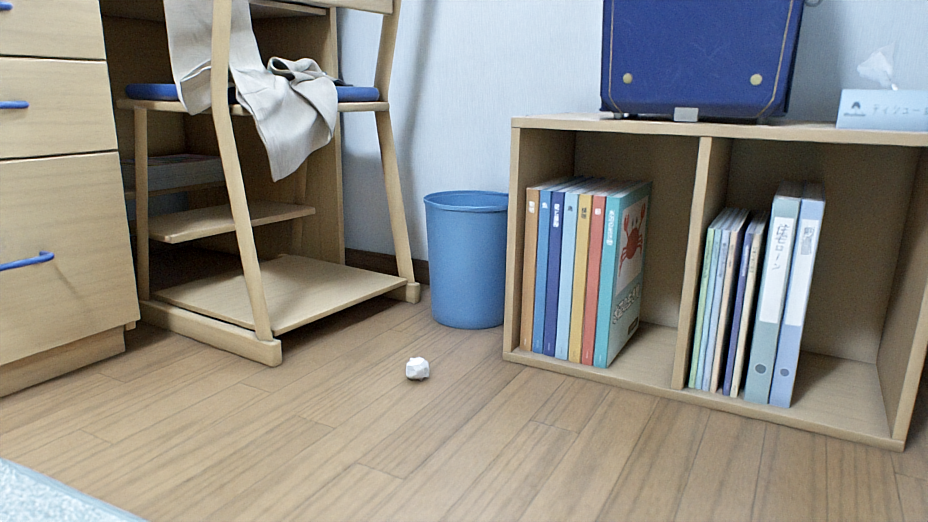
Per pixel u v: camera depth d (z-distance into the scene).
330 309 1.193
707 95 0.874
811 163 1.064
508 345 1.107
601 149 1.229
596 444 0.856
